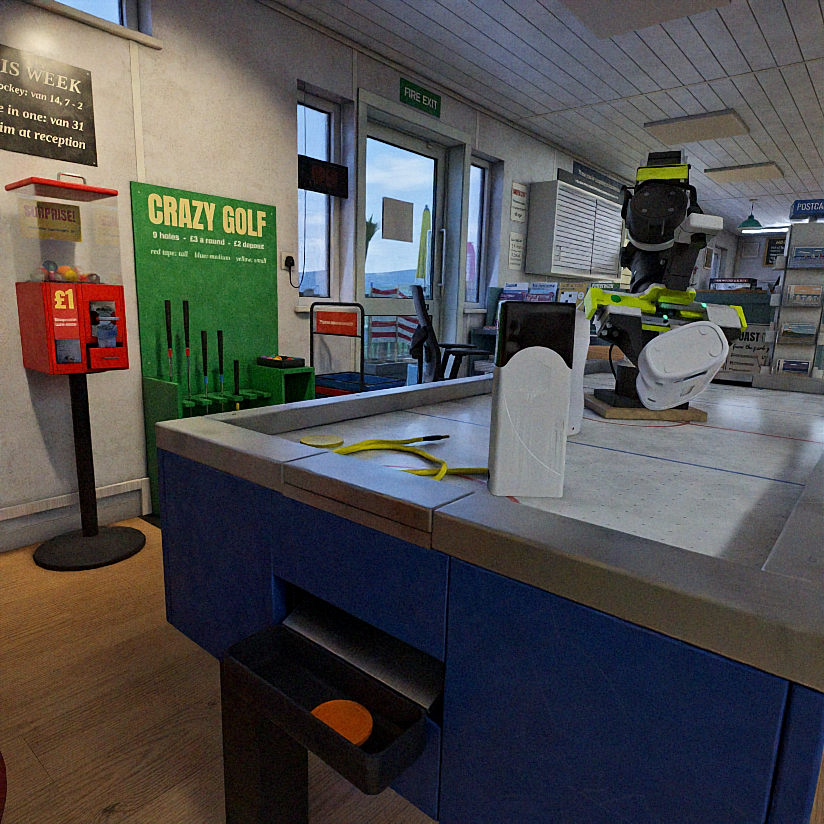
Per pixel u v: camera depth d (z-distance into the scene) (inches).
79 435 82.46
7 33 76.74
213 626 29.47
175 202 96.90
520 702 17.63
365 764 18.17
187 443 28.75
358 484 21.34
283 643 25.20
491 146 165.92
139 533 90.78
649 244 26.96
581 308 161.45
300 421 36.10
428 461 29.72
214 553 28.44
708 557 15.89
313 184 118.97
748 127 170.78
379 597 21.11
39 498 87.91
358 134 126.04
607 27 109.30
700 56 123.86
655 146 193.57
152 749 48.96
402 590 20.30
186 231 99.10
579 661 16.13
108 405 93.80
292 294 119.05
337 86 120.22
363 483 21.47
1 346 81.31
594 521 22.06
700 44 118.26
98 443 93.45
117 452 96.03
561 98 151.27
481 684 18.53
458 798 19.85
